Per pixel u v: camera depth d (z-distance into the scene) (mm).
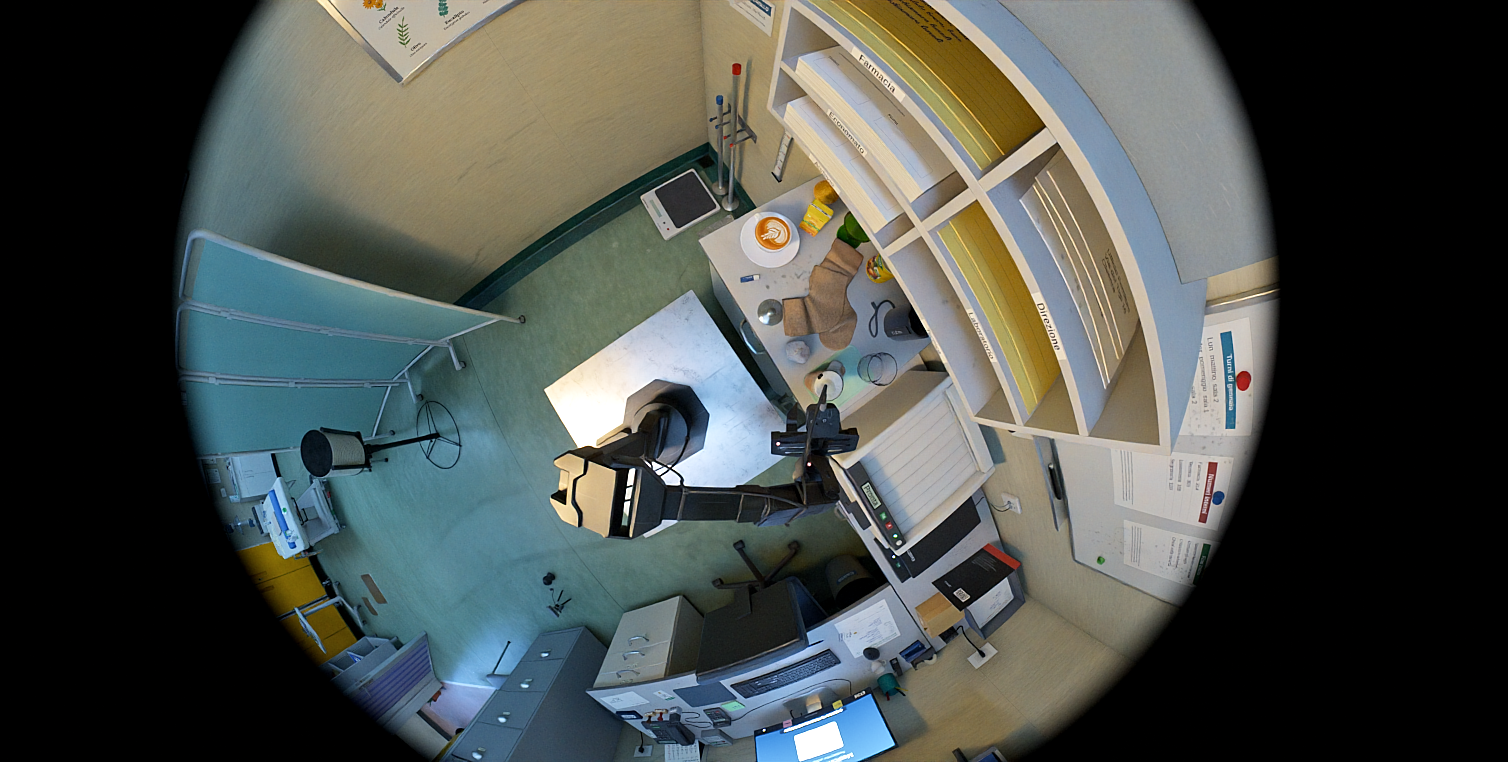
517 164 1130
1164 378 84
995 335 279
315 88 283
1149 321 95
